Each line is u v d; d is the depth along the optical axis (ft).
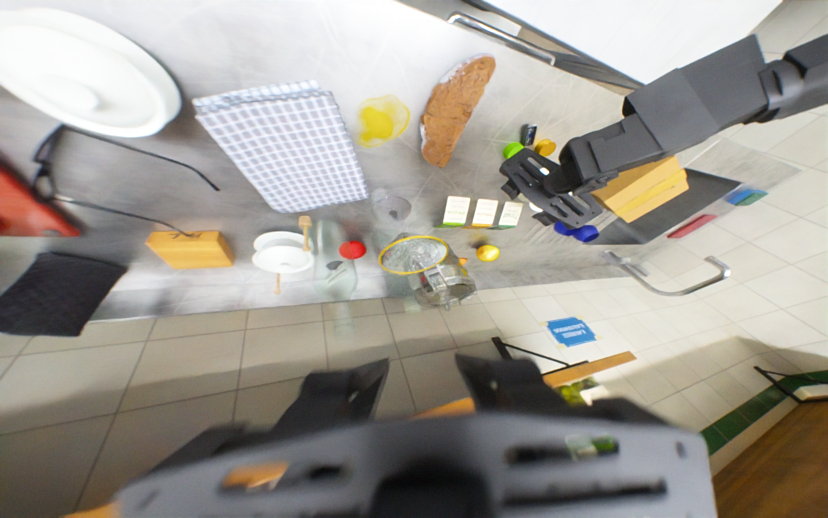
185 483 0.202
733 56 0.529
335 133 1.010
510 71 1.138
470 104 1.187
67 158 0.999
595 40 1.219
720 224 3.401
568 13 1.099
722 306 3.441
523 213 2.120
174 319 1.681
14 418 1.172
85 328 1.511
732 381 2.681
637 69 1.399
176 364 1.495
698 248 3.611
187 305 1.737
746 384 2.704
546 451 0.266
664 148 0.618
